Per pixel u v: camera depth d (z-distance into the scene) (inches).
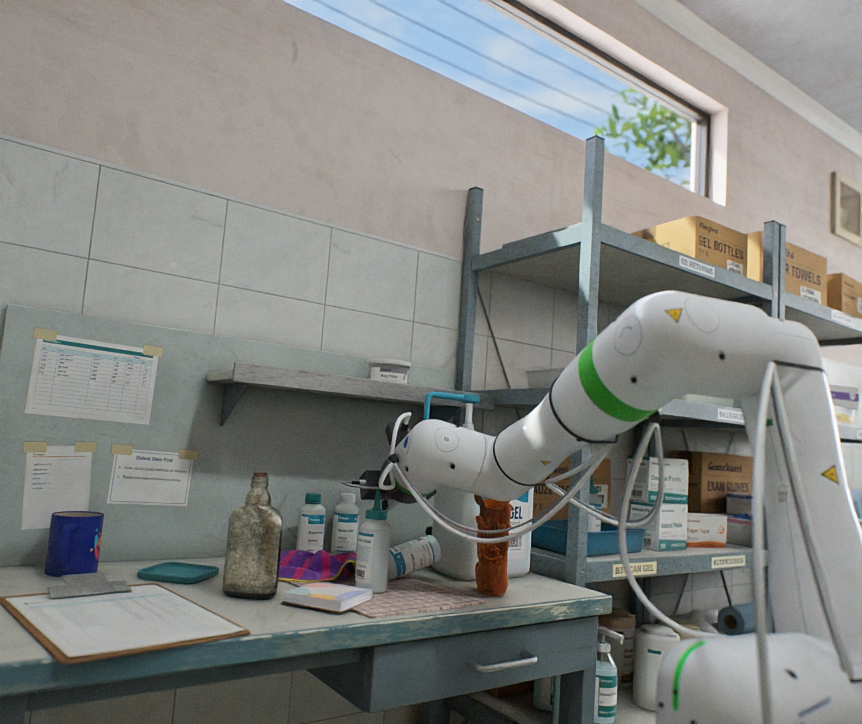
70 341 48.24
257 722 55.72
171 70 54.10
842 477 31.28
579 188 82.12
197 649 32.05
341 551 56.31
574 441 37.12
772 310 72.84
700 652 26.04
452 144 70.76
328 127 62.22
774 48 101.46
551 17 83.99
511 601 45.46
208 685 53.54
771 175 109.59
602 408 33.78
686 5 93.24
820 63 104.40
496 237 73.79
